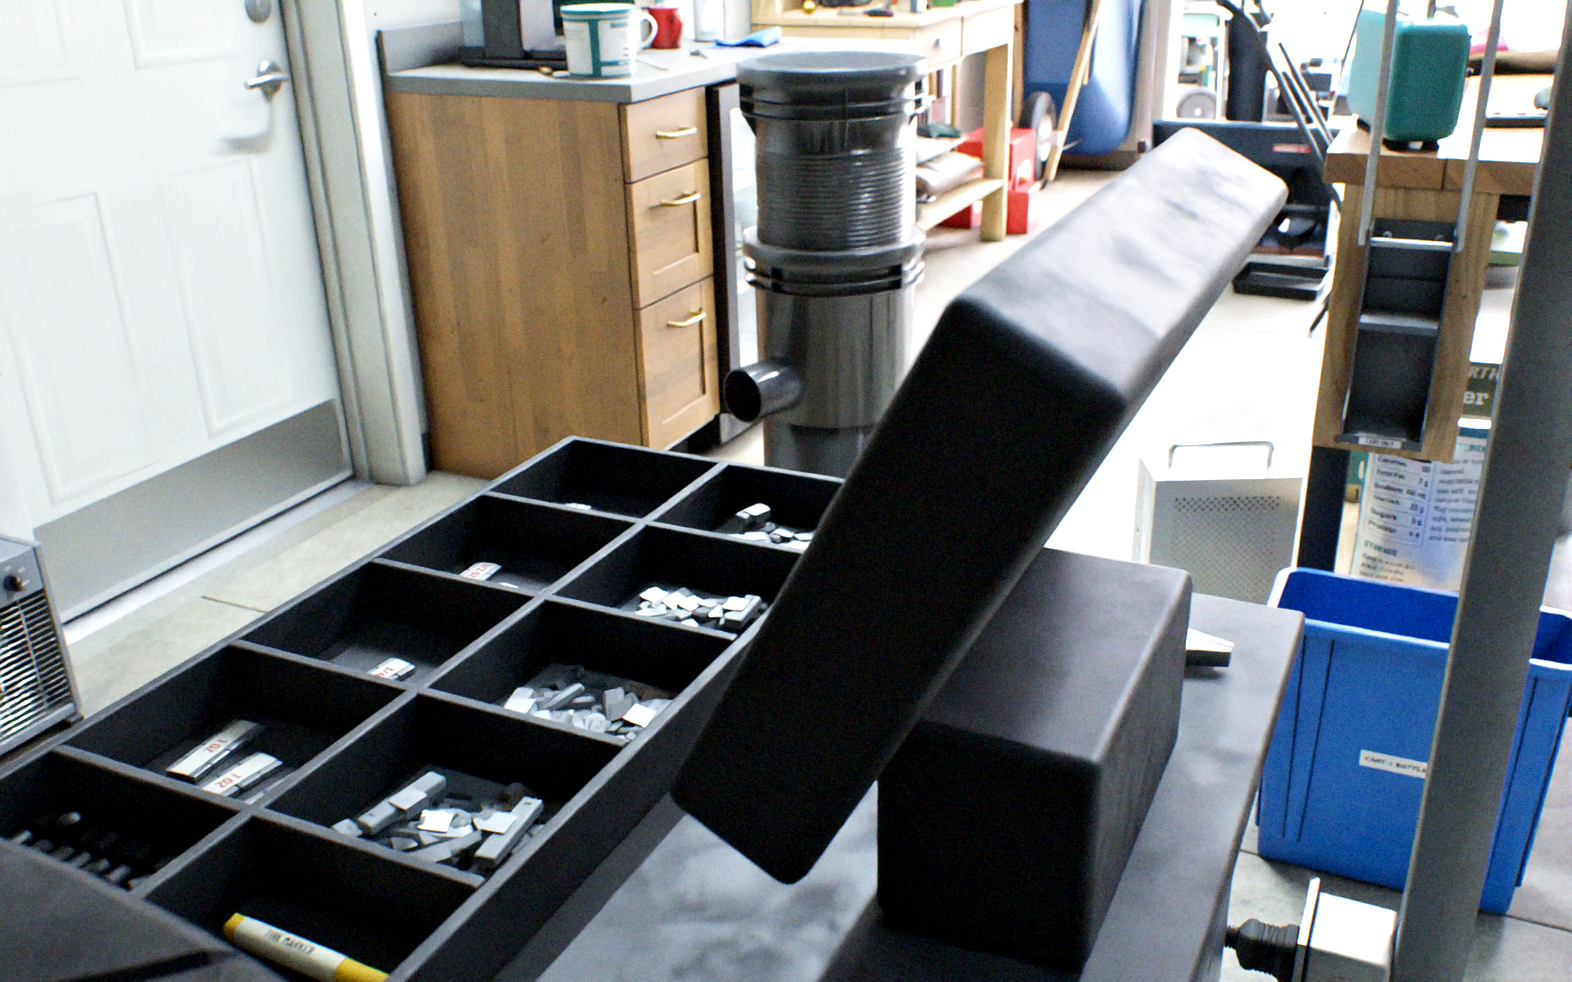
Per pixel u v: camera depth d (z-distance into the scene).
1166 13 6.324
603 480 1.008
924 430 0.410
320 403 3.169
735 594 0.857
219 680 0.738
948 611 0.429
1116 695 0.561
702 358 3.229
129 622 2.673
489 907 0.548
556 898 0.593
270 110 2.913
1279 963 0.953
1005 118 5.214
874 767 0.466
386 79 2.993
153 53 2.637
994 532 0.412
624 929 0.584
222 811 0.606
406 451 3.230
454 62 3.170
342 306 3.132
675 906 0.596
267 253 2.959
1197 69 7.722
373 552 0.838
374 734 0.664
